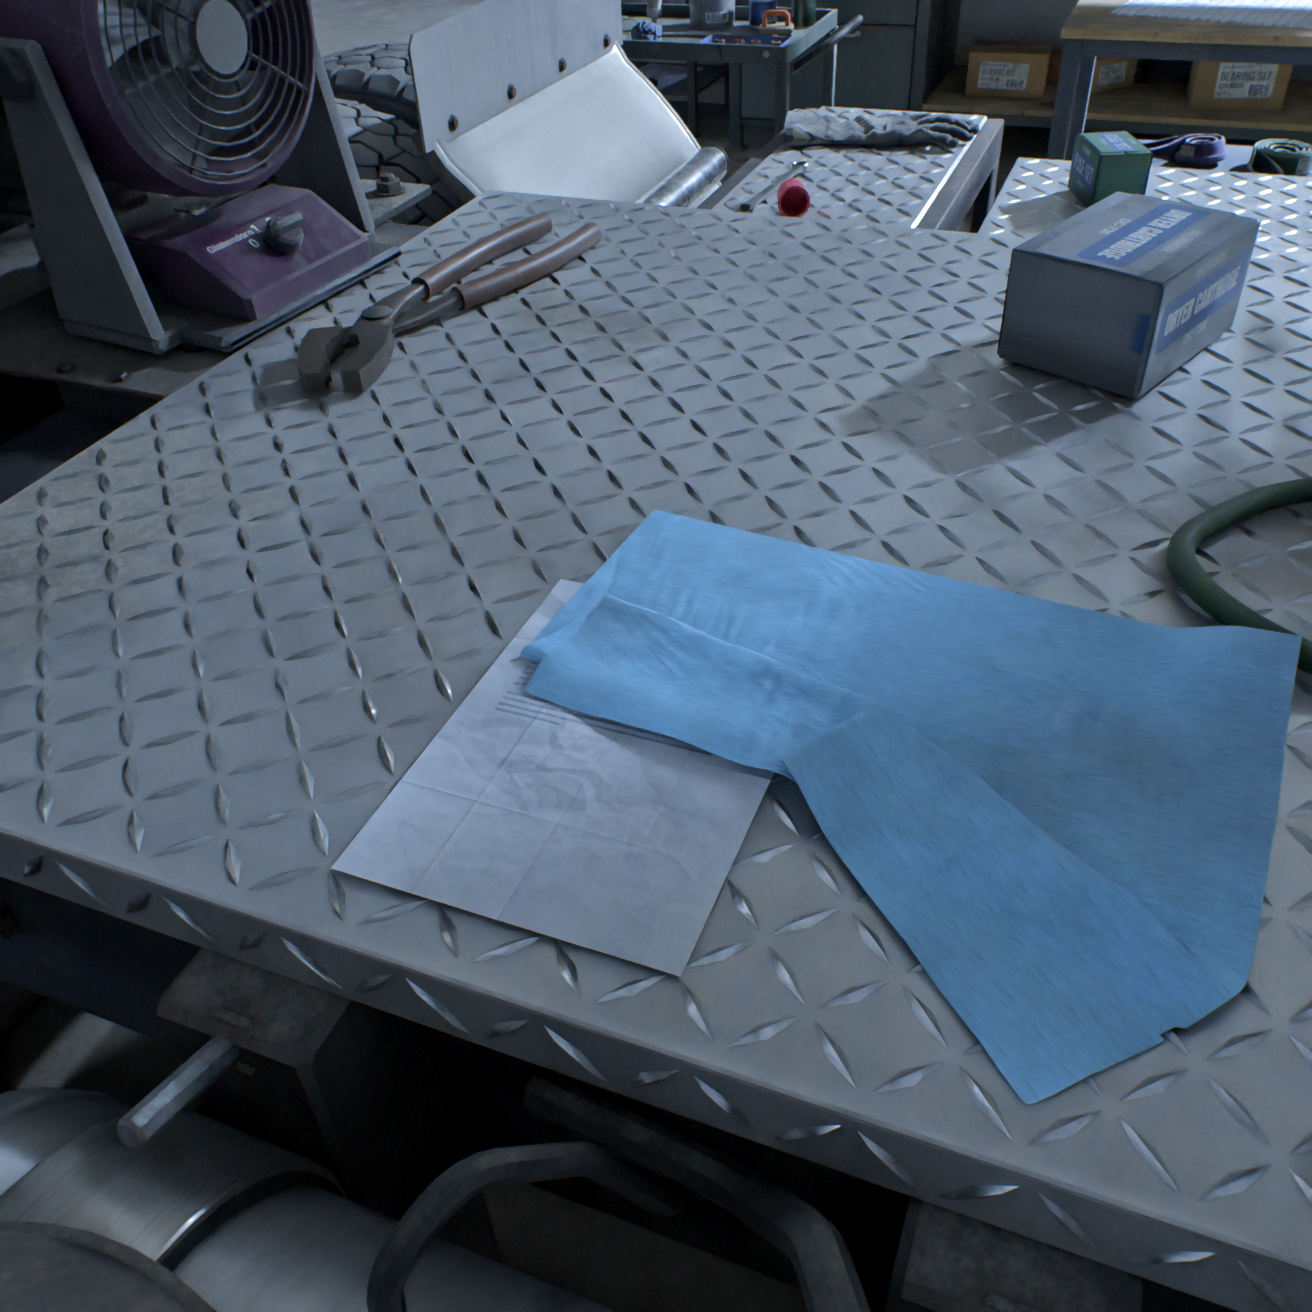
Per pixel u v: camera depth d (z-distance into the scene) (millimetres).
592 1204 737
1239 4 2757
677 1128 637
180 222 1081
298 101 1095
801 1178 618
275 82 1053
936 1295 447
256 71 1029
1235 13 2683
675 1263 1433
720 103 5654
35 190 979
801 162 1558
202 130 1000
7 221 1389
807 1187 622
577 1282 1420
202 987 570
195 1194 504
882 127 1644
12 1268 420
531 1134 710
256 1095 578
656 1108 632
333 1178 595
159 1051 1695
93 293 1020
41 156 951
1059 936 509
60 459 994
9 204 1385
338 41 7157
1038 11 4951
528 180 1630
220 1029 554
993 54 4608
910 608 698
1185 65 4869
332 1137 580
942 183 1509
